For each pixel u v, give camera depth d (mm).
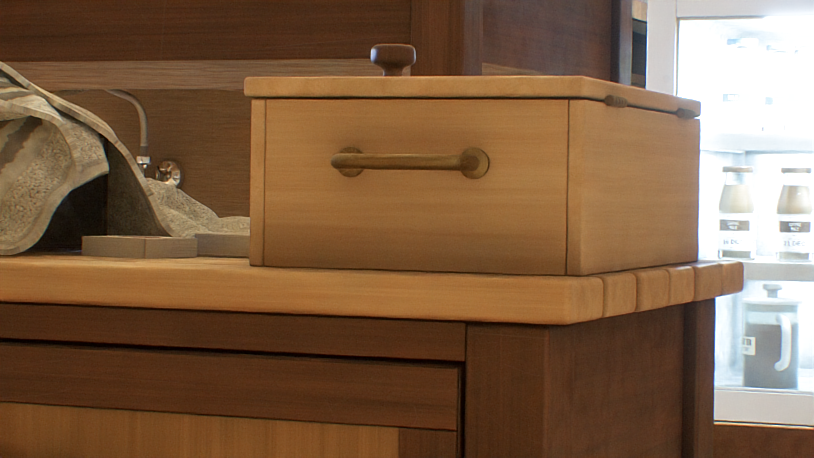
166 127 3814
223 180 3771
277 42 1625
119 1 1679
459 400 1048
